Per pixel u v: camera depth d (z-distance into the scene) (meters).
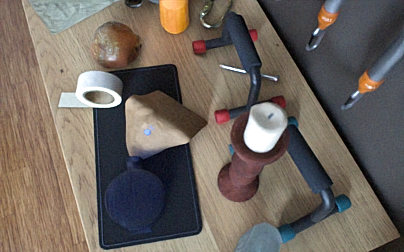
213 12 0.778
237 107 0.662
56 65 0.714
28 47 1.783
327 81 0.668
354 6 0.527
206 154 0.644
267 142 0.378
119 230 0.584
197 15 0.774
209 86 0.702
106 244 0.575
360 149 0.644
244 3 0.790
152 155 0.638
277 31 0.789
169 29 0.732
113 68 0.714
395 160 0.562
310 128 0.669
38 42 0.736
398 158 0.554
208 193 0.615
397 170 0.567
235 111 0.654
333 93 0.663
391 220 0.631
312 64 0.698
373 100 0.562
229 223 0.595
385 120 0.551
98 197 0.605
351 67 0.585
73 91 0.691
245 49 0.583
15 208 1.459
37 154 1.555
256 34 0.726
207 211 0.602
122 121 0.664
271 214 0.603
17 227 1.428
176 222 0.591
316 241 0.586
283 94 0.698
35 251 1.393
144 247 0.577
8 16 1.859
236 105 0.686
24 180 1.507
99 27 0.692
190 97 0.691
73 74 0.707
